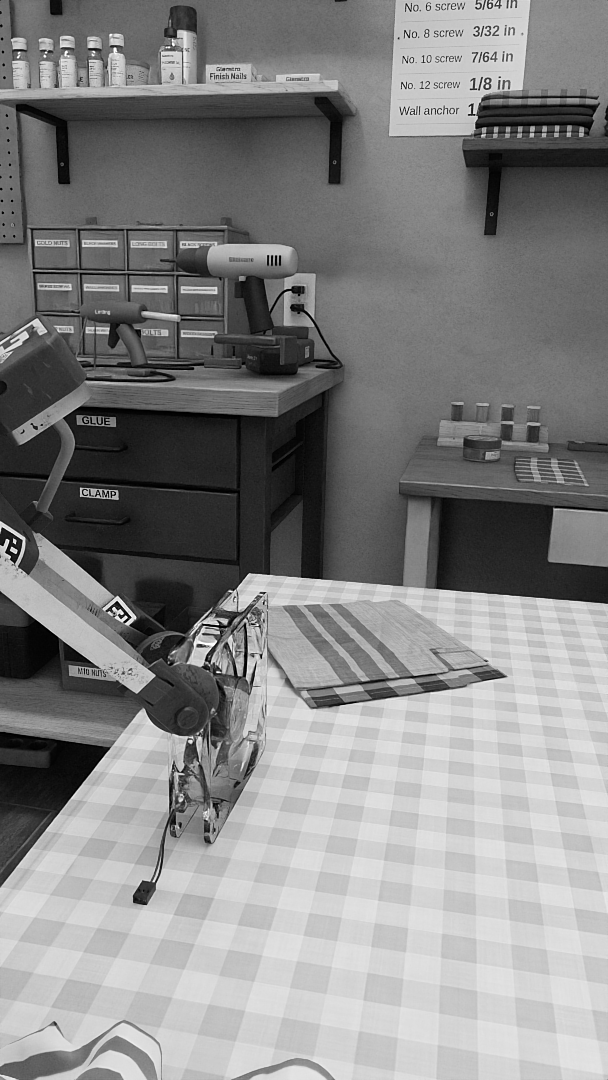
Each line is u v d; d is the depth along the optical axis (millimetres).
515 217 1747
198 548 1428
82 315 1492
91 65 1682
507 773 580
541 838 511
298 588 934
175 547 1437
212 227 1705
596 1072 357
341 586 944
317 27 1734
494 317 1807
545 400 1829
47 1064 316
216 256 1426
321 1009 385
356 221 1817
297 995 392
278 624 803
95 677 1770
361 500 1977
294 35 1747
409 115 1737
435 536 1884
